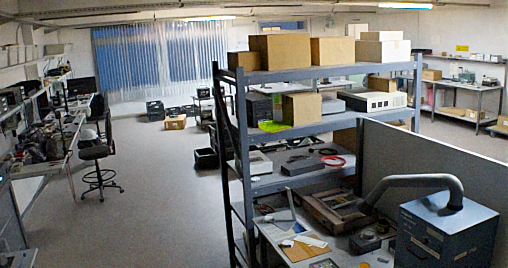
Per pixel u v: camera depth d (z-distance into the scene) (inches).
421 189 79.40
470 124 284.99
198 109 361.78
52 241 143.77
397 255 64.17
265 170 102.58
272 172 103.50
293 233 85.10
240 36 397.42
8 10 176.51
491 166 61.46
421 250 58.01
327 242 80.51
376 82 117.59
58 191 194.77
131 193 190.25
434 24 311.44
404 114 108.67
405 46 106.23
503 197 59.72
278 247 79.77
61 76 251.03
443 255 53.38
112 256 133.51
